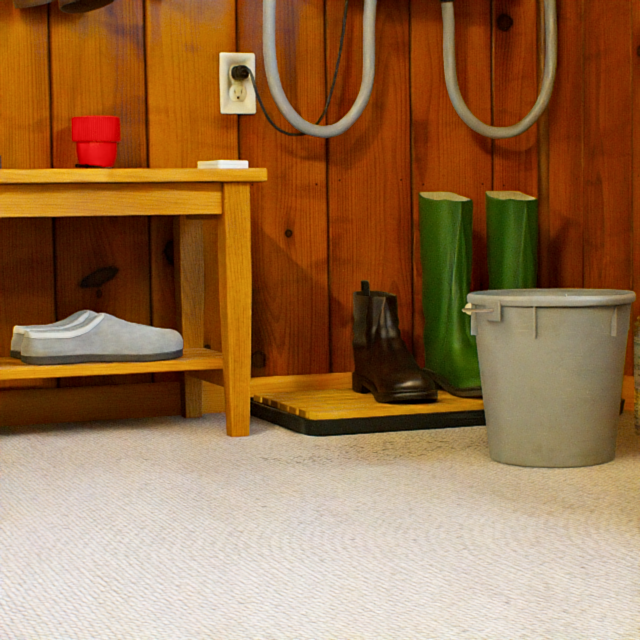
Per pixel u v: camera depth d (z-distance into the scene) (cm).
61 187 254.8
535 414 229.1
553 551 173.9
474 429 272.1
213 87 297.8
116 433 273.9
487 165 318.9
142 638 140.7
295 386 305.5
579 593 154.7
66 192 255.1
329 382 308.0
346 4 302.6
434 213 296.5
